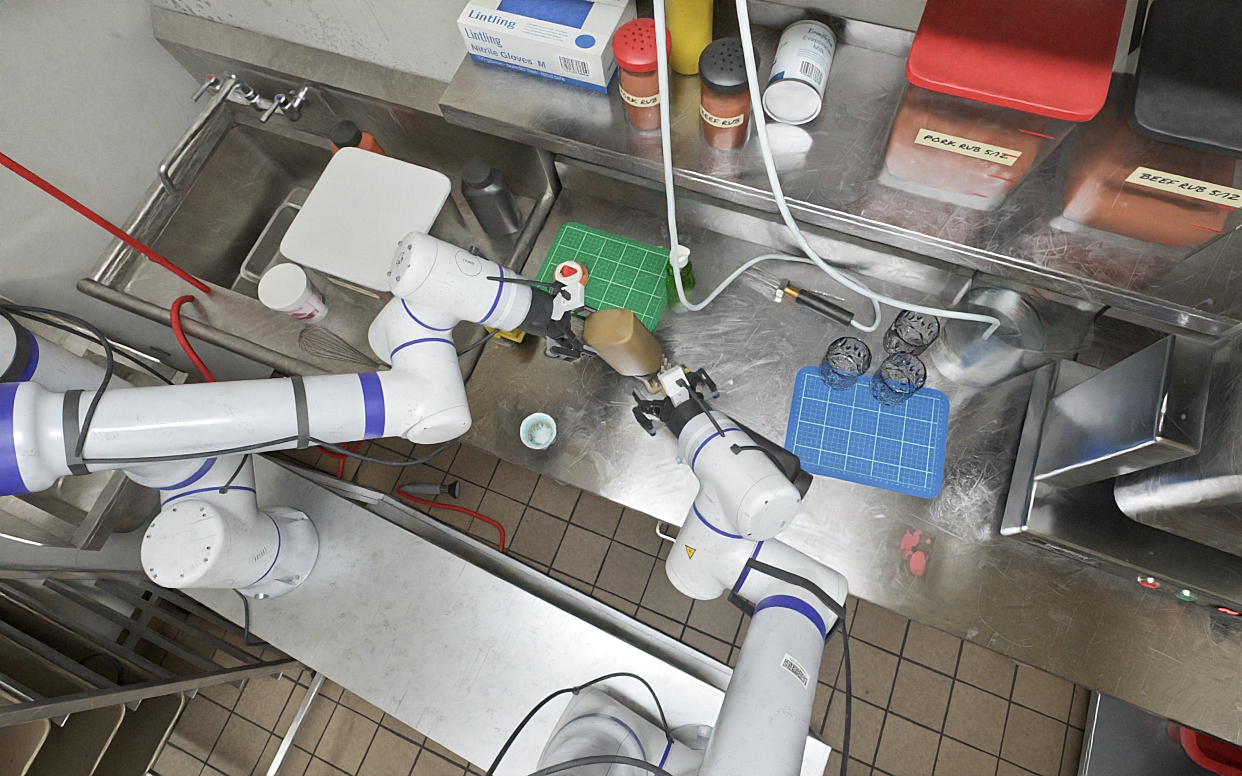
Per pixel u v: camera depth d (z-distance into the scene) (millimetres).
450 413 928
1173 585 1026
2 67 1284
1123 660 1078
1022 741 1814
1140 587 1111
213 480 1202
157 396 764
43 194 1423
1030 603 1120
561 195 1487
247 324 1502
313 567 1390
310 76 1414
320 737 1994
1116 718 1625
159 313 1477
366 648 1325
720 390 1298
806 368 1293
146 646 2115
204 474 1173
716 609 2004
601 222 1453
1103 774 1590
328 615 1354
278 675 1688
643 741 986
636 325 1092
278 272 1400
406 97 1359
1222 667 1062
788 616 806
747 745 632
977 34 638
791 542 1190
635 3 882
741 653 780
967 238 769
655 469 1259
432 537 2012
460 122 937
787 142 838
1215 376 836
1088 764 1600
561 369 1346
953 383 1257
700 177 838
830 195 806
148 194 1594
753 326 1336
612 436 1289
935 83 624
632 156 855
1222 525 847
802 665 744
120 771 1364
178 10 1464
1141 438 826
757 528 849
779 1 863
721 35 906
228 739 2018
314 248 1299
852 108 845
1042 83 612
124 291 1566
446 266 894
